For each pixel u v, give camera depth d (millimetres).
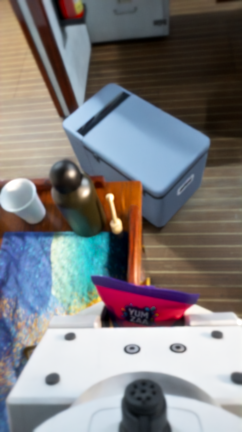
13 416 106
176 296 159
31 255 582
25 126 1917
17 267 575
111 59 2077
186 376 113
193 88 1858
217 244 1421
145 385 61
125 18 1965
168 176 1176
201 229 1464
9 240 603
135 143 1266
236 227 1443
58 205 477
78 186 455
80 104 1865
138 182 619
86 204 478
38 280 558
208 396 97
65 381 114
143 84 1931
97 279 163
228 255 1392
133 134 1288
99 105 1388
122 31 2048
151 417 56
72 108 1769
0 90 2101
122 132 1301
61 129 1863
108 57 2090
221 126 1706
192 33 2079
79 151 1458
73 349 135
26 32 1391
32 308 538
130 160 1233
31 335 518
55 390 109
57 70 1527
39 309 535
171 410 67
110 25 2012
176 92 1863
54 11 1412
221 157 1619
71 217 501
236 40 1990
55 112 1932
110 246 568
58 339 144
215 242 1427
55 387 110
